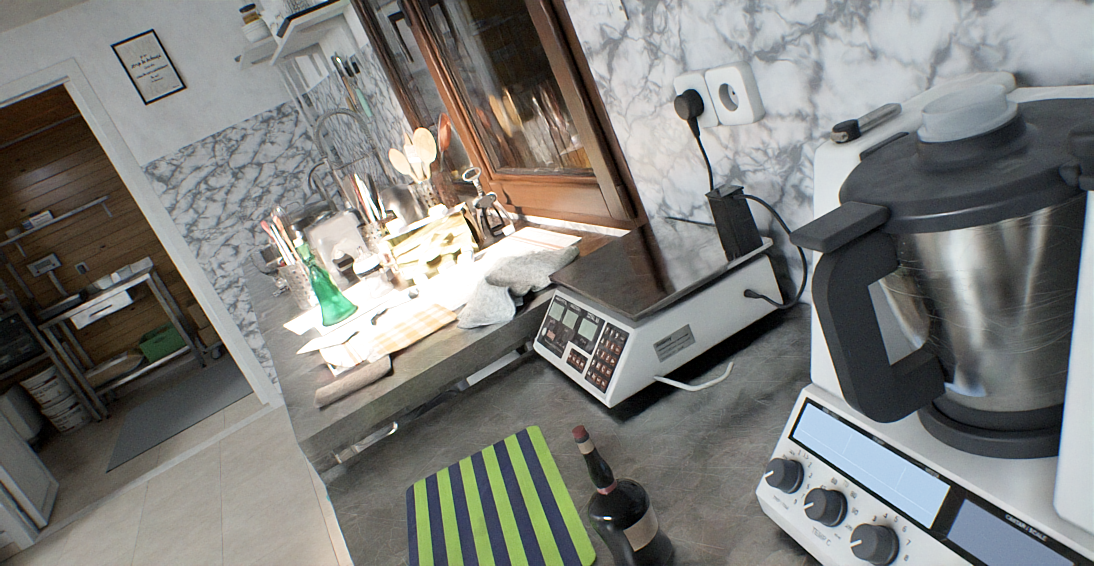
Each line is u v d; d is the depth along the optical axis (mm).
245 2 4032
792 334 1067
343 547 2744
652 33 1136
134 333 6397
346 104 3443
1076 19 615
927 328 533
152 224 4176
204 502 3634
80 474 4874
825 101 904
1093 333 435
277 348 1893
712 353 1111
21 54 3687
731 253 1086
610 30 1232
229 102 4108
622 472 931
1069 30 624
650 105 1243
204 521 3434
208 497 3670
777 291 1114
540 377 1276
